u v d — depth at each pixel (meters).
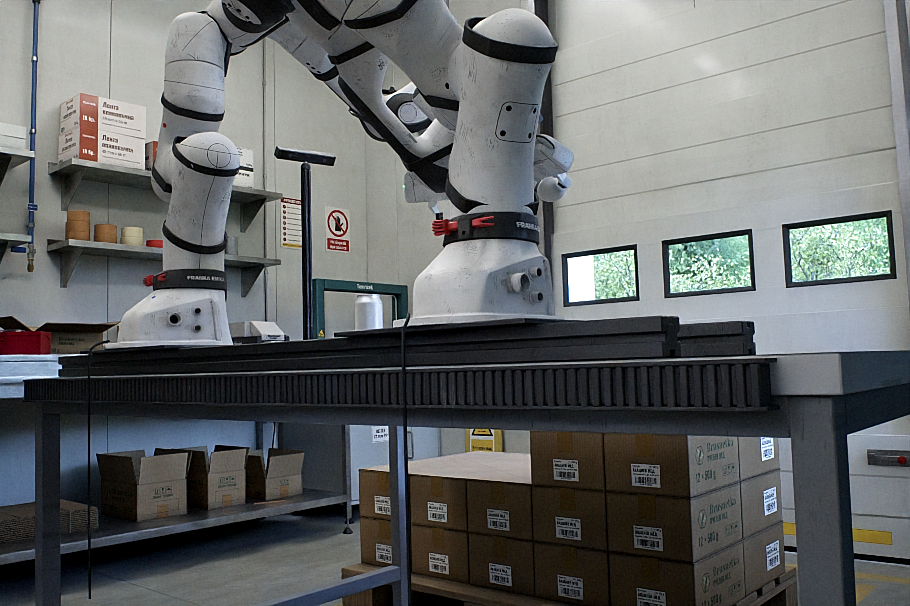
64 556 3.570
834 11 3.330
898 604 2.513
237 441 4.374
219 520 3.410
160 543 3.812
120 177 3.820
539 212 4.107
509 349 0.878
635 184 3.877
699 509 2.005
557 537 2.219
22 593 2.959
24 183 3.633
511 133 1.004
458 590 2.353
